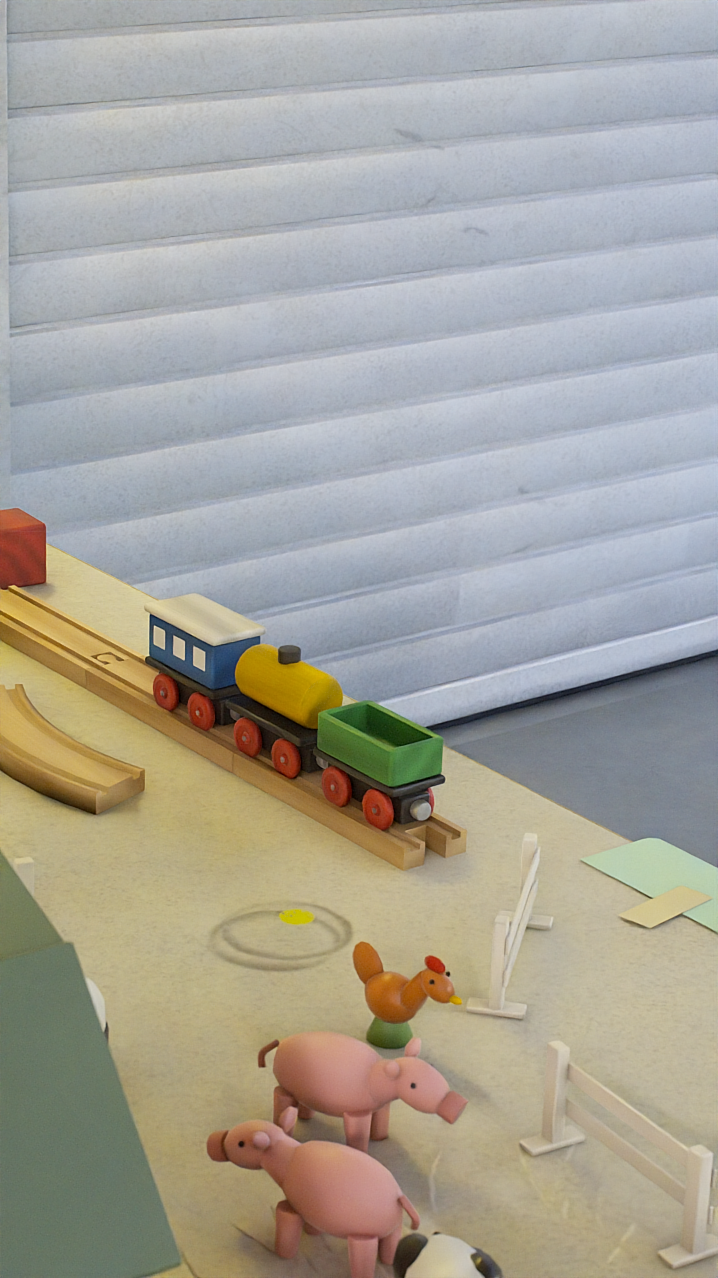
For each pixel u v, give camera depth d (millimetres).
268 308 3076
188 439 3078
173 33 2891
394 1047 1157
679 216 3441
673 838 3168
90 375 2957
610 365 3461
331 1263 1004
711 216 3478
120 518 3049
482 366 3307
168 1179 1054
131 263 2942
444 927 1269
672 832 3184
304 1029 1171
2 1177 761
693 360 3535
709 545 3660
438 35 3111
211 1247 1011
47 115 2826
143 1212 776
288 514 3184
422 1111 1058
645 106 3351
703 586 3675
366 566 3285
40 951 795
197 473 3083
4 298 2821
